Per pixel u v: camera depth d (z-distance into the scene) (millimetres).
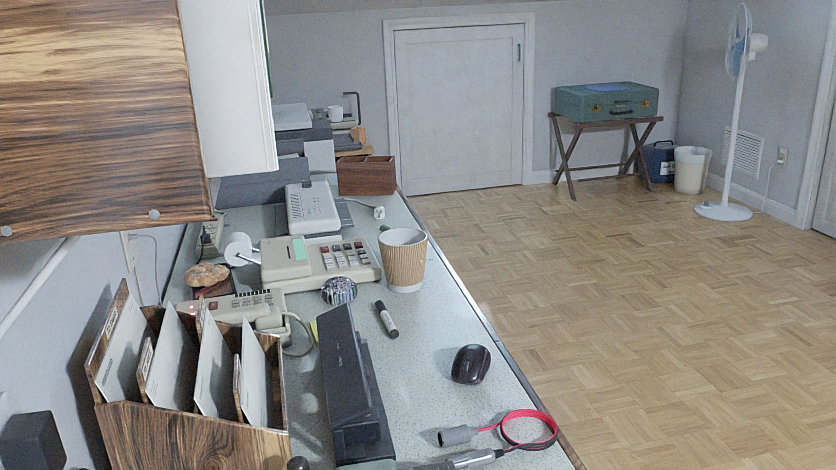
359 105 3803
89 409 841
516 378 1014
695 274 3026
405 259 1269
